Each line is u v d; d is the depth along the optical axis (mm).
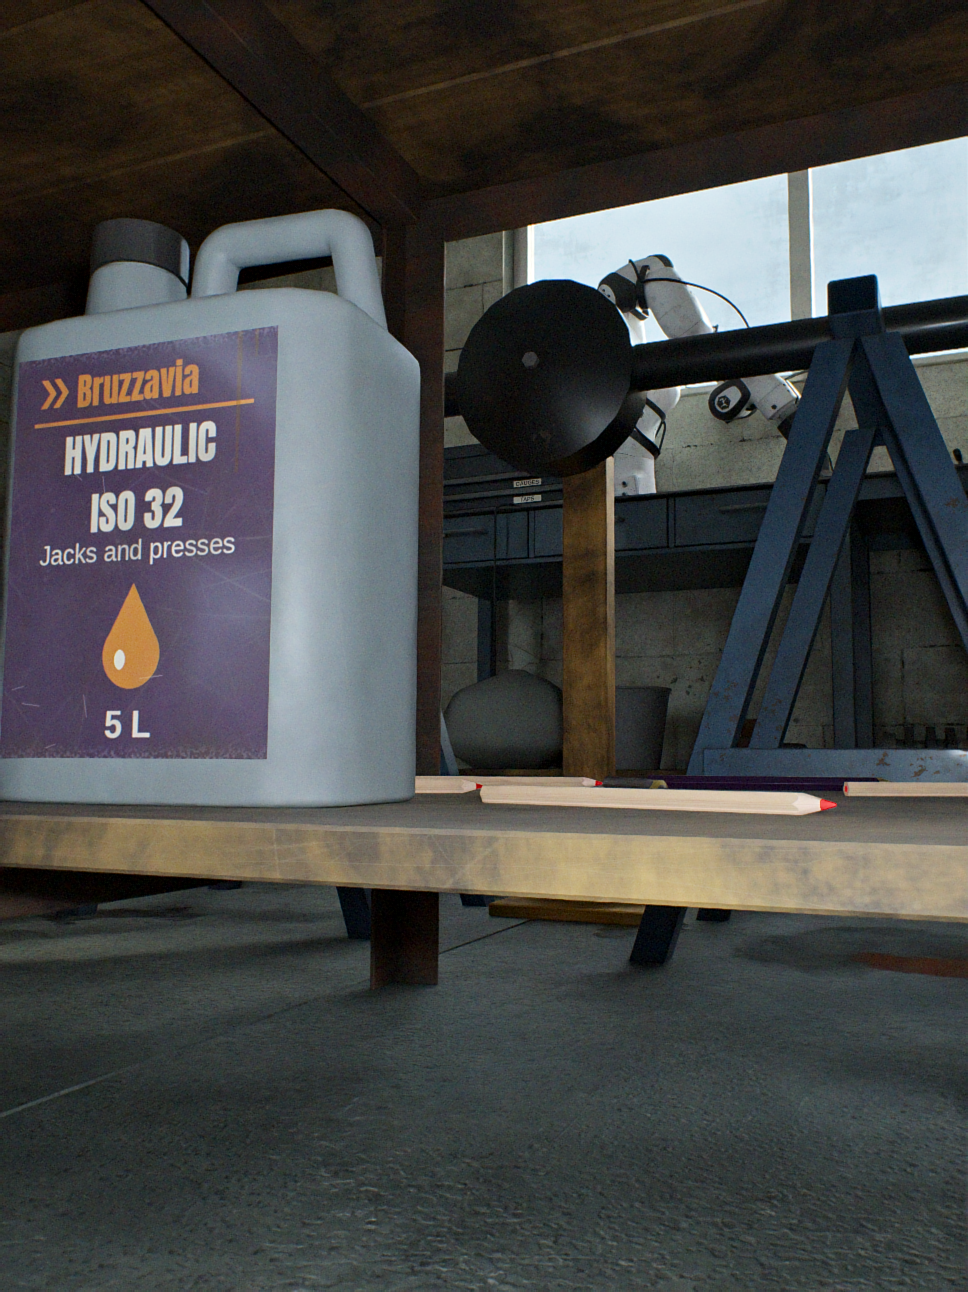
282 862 330
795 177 3512
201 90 960
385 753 488
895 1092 722
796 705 3257
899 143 957
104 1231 502
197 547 458
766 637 1187
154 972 1115
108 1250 483
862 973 1132
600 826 329
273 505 447
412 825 328
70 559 479
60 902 624
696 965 1171
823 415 1170
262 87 874
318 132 937
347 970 1132
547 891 296
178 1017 921
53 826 368
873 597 3198
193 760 449
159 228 544
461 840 308
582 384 1419
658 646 3443
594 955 1228
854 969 1154
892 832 308
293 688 444
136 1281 454
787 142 997
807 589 1491
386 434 499
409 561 521
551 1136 633
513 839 301
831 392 1168
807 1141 627
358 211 1170
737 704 1177
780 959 1210
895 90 955
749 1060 798
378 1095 709
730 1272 465
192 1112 673
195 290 536
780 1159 599
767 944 1310
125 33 886
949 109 943
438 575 1098
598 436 1430
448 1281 456
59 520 483
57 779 471
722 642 3363
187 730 451
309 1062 786
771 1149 614
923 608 3141
